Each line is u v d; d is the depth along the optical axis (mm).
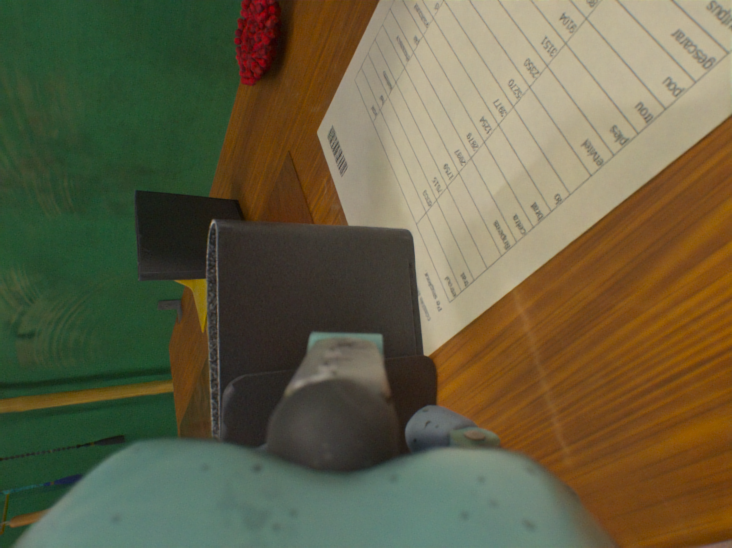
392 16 231
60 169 474
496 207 173
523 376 164
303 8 325
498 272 172
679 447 121
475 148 182
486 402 178
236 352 162
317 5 306
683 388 120
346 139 270
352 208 264
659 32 125
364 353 77
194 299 588
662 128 124
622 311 134
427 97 207
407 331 205
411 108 217
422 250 210
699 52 117
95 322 695
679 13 120
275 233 174
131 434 1074
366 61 252
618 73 134
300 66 329
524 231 162
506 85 169
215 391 169
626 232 133
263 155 394
